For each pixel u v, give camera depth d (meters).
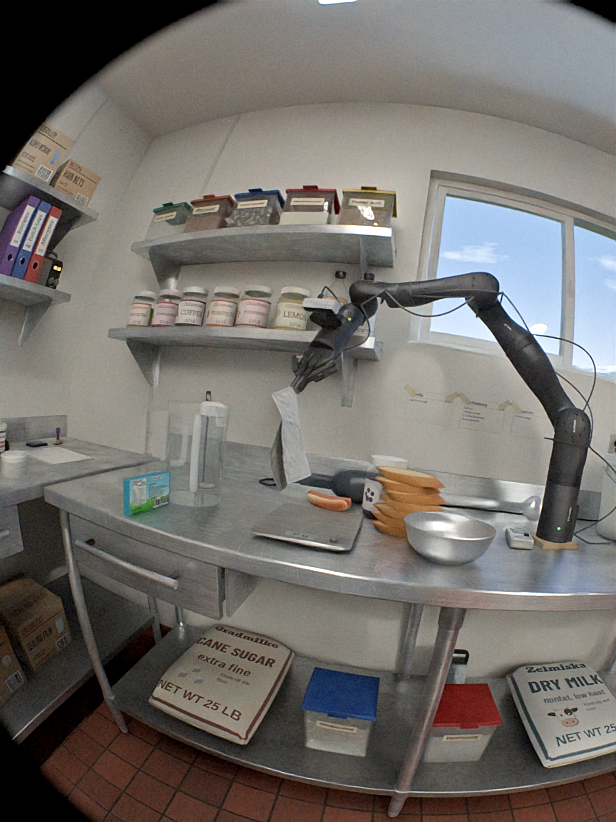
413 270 1.254
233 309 1.128
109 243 1.261
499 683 1.290
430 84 1.011
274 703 1.026
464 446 1.299
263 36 0.610
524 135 1.176
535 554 0.831
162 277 1.182
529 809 0.723
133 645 1.281
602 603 0.613
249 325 1.086
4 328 0.760
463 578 0.660
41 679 0.570
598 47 0.446
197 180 1.230
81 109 0.477
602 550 0.890
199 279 1.272
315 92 1.091
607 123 0.936
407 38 0.702
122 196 1.233
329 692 0.903
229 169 1.225
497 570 0.714
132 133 1.003
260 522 0.752
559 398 0.933
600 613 1.339
